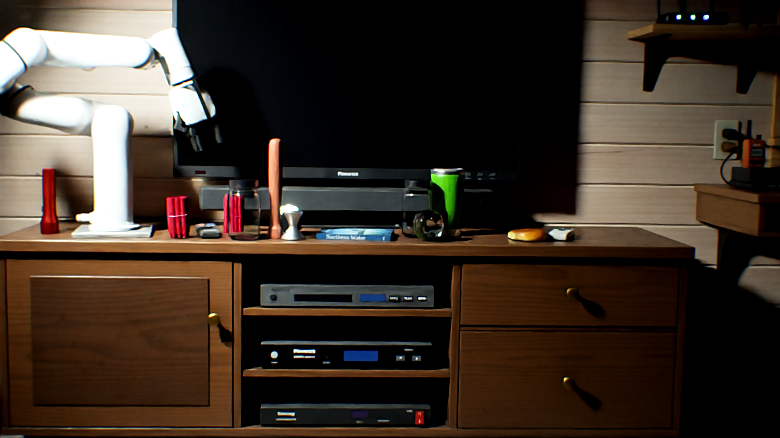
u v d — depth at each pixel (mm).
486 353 2271
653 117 2682
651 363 2292
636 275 2267
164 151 2633
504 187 2685
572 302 2267
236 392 2257
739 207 2415
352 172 2532
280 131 2512
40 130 2613
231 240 2232
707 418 2783
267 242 2210
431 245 2224
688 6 2653
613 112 2676
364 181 2671
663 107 2680
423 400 2353
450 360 2277
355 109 2514
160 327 2228
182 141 2504
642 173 2697
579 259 2257
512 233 2328
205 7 2470
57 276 2206
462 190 2375
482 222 2696
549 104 2665
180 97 2286
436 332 2619
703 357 2763
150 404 2247
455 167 2542
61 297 2211
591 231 2549
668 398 2303
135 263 2213
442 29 2502
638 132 2685
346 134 2520
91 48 2207
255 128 2508
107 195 2275
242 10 2475
